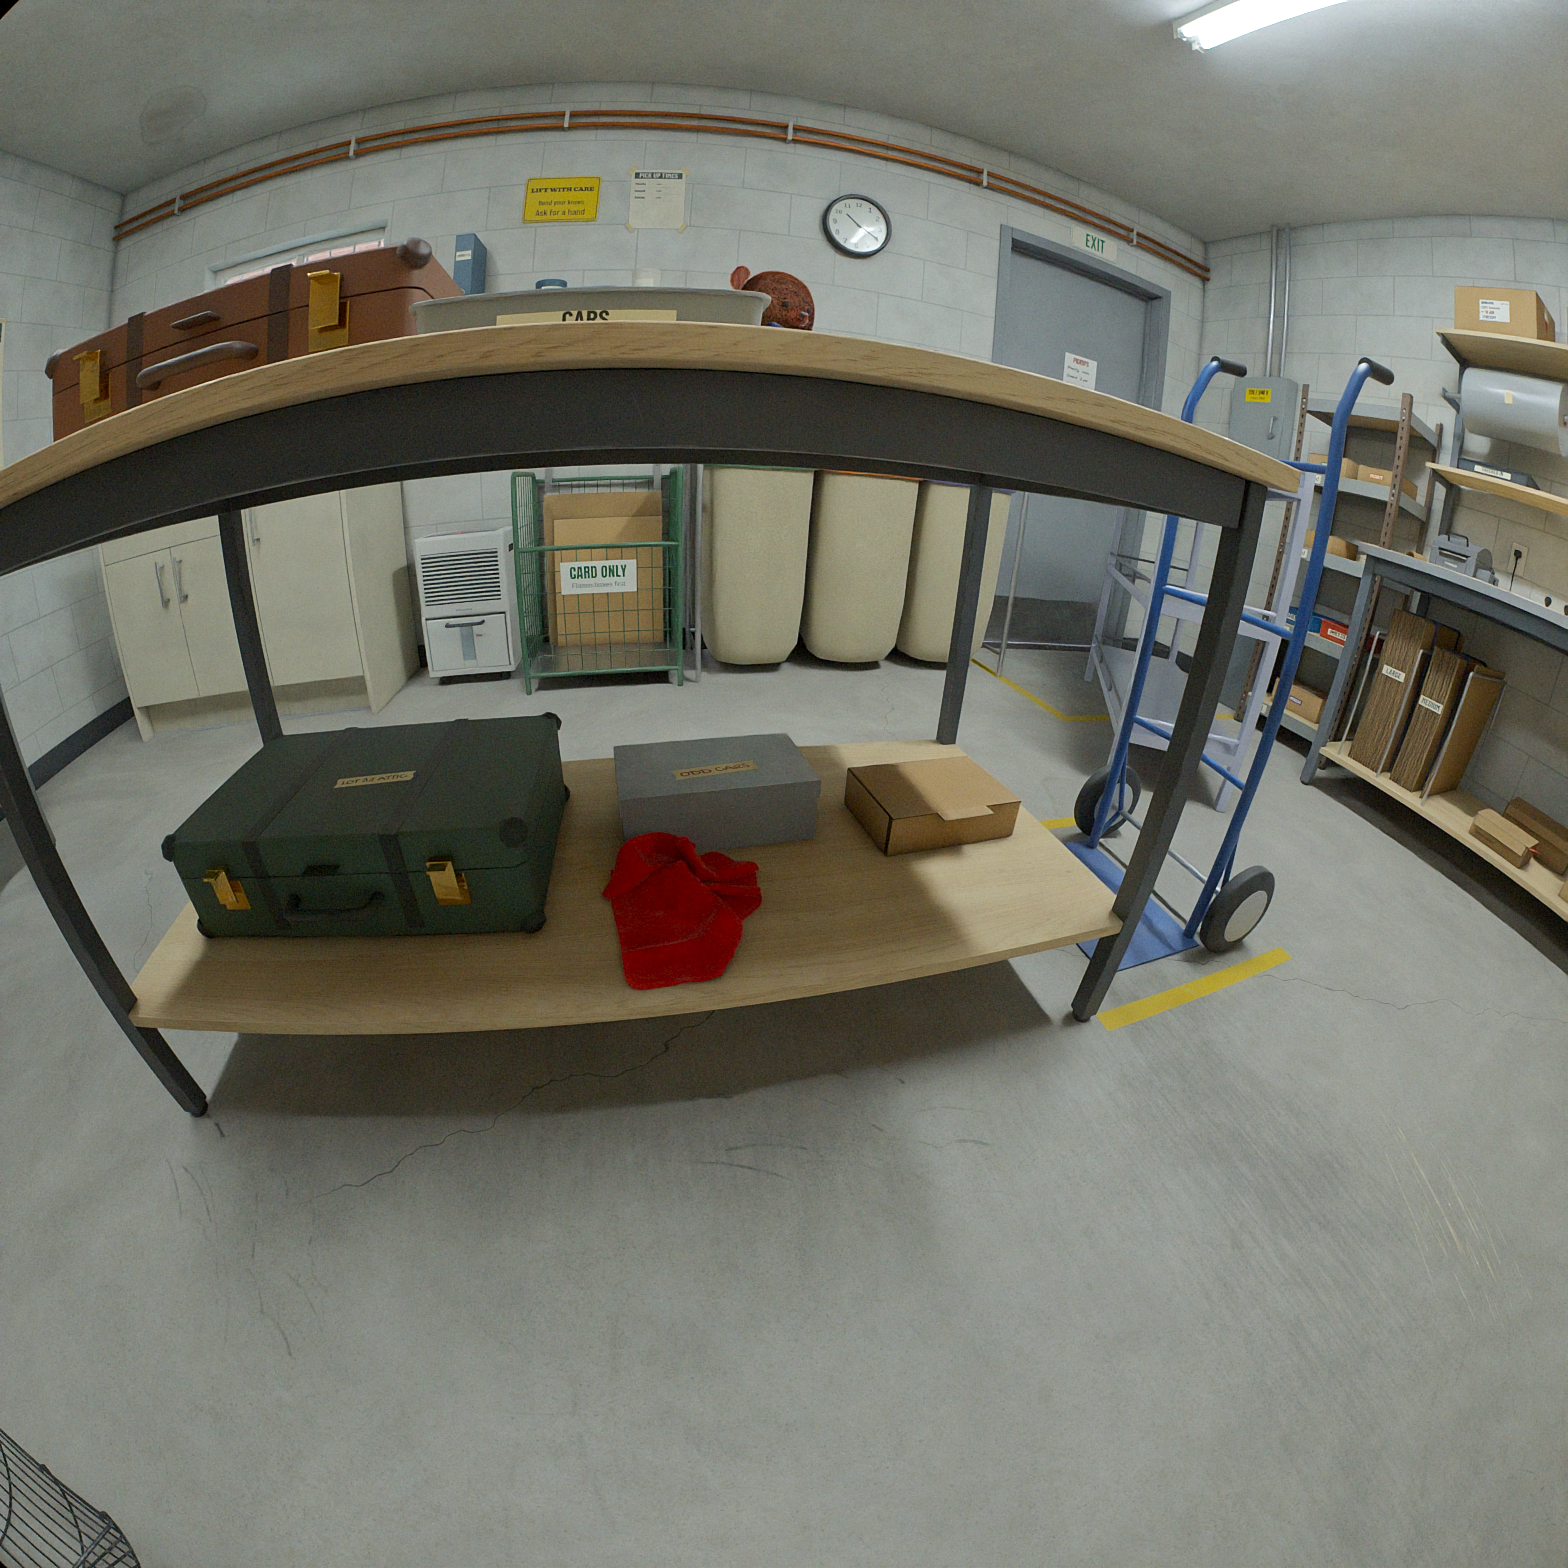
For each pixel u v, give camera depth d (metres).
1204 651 0.649
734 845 0.944
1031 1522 0.307
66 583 1.321
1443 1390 0.264
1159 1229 0.598
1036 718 2.195
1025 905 0.855
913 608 2.466
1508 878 1.315
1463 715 1.310
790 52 1.276
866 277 2.082
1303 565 2.265
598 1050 0.841
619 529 2.314
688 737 1.847
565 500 2.217
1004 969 1.044
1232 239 2.019
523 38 1.010
